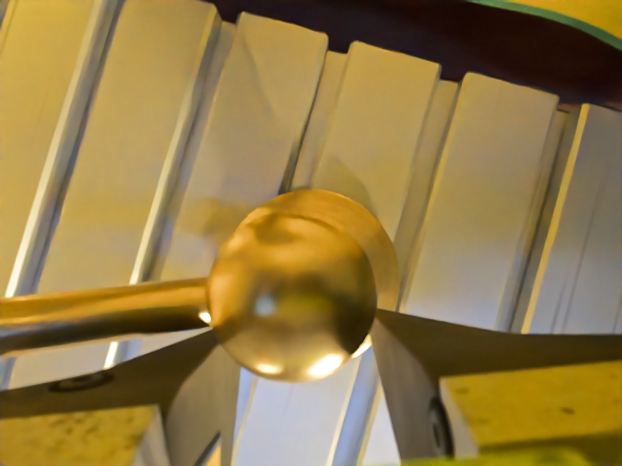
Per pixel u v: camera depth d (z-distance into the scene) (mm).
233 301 79
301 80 161
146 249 163
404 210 170
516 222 156
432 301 156
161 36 164
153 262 173
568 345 62
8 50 166
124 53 164
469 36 390
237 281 79
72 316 76
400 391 77
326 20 431
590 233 155
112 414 51
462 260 156
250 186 160
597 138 156
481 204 157
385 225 158
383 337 91
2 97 165
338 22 428
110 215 162
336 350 78
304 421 156
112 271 161
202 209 161
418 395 63
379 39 438
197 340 92
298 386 157
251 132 161
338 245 79
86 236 162
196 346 85
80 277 161
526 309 157
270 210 152
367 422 158
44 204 167
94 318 77
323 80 173
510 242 156
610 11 144
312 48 162
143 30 164
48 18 166
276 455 156
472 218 157
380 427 155
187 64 163
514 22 354
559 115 169
